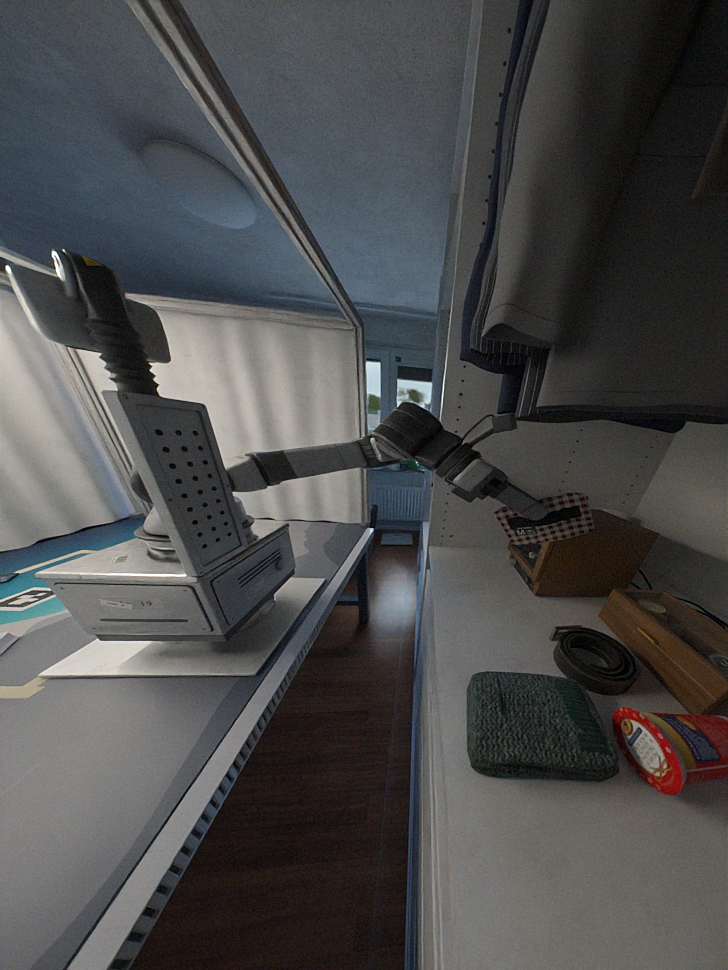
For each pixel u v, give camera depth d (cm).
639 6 17.3
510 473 63.9
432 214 104.2
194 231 123.4
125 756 32.0
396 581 188.9
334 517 119.0
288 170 90.7
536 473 64.4
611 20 17.5
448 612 45.3
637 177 24.0
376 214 106.2
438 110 71.0
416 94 68.0
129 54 64.5
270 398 95.2
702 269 26.8
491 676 30.6
